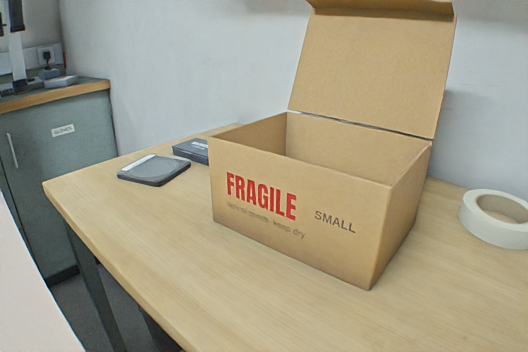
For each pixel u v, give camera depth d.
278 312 0.269
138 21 0.965
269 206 0.329
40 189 1.170
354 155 0.410
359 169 0.412
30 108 1.054
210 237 0.369
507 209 0.392
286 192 0.309
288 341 0.242
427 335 0.237
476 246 0.338
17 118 1.029
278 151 0.463
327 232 0.294
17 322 0.125
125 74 1.128
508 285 0.276
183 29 0.827
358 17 0.394
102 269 1.509
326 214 0.288
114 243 0.357
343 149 0.417
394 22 0.366
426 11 0.339
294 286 0.298
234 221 0.373
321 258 0.309
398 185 0.255
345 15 0.404
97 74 1.309
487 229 0.341
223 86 0.795
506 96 0.392
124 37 1.055
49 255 1.267
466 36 0.403
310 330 0.251
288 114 0.452
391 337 0.239
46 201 1.201
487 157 0.440
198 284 0.301
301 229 0.313
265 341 0.242
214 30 0.751
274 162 0.305
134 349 1.107
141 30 0.968
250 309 0.273
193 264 0.327
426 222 0.389
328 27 0.419
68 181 0.508
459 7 0.394
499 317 0.242
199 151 0.569
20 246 0.177
